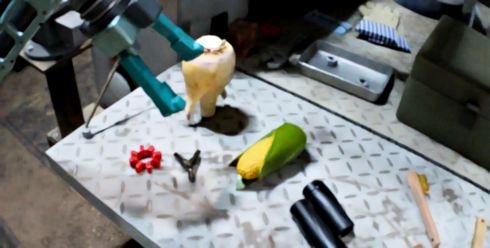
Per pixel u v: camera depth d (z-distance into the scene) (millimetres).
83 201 1586
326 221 556
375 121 768
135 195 588
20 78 2210
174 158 652
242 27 870
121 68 1050
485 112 633
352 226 550
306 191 589
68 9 783
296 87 831
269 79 845
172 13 826
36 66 787
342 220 543
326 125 746
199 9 860
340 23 1079
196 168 640
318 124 747
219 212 579
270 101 787
